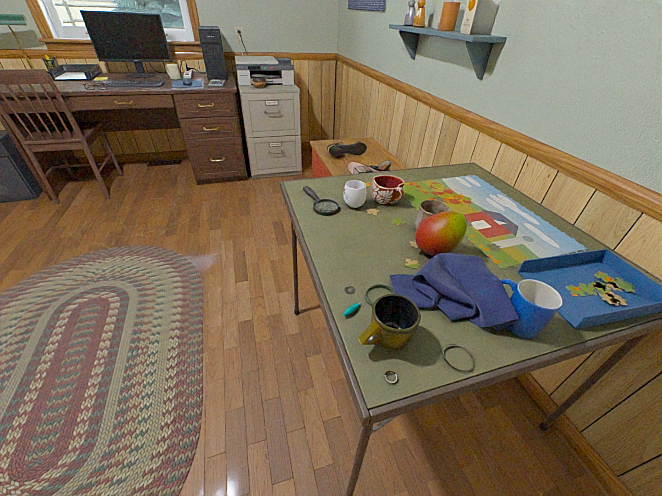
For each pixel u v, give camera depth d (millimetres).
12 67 2274
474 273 679
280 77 2451
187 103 2166
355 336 602
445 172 1238
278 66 2396
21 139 1994
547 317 567
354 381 531
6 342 1354
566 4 922
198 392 1218
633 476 946
